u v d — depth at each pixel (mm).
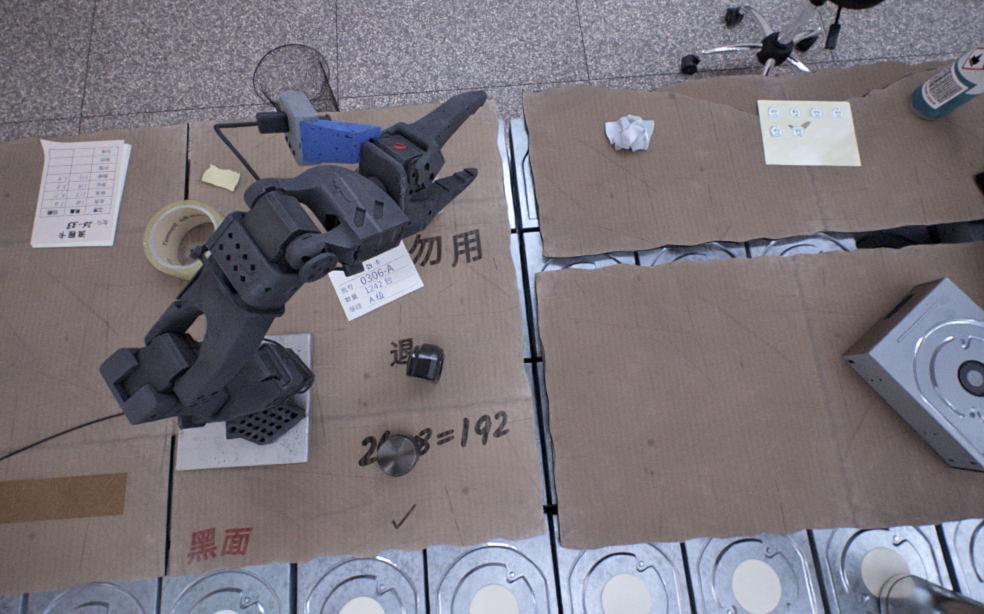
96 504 517
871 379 538
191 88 1761
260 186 257
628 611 500
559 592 519
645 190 602
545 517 522
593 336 557
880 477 522
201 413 340
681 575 509
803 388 544
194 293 284
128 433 536
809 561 512
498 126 632
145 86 1762
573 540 507
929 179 607
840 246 598
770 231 588
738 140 619
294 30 1822
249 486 523
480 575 508
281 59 1791
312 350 554
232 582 508
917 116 627
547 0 1857
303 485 523
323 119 299
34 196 604
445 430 538
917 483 521
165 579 507
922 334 517
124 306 570
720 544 518
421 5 1850
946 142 617
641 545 518
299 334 549
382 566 512
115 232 593
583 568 512
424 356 511
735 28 1829
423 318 568
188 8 1845
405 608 503
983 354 512
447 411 543
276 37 1814
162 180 609
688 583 517
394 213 282
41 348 557
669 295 569
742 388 543
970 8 1853
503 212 600
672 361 551
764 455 527
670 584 509
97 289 576
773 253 597
